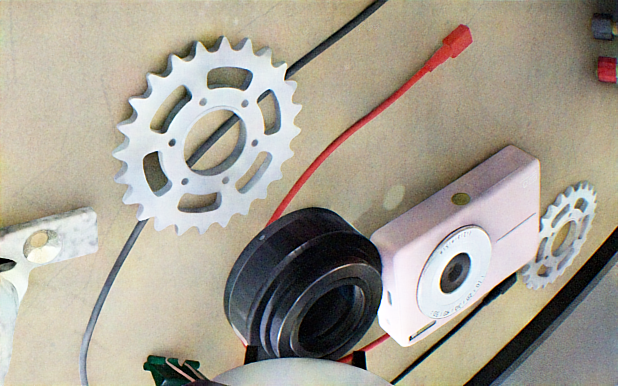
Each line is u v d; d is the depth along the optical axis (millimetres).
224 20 223
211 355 304
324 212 270
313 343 277
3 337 235
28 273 245
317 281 250
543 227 335
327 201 277
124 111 230
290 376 193
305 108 250
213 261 275
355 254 258
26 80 215
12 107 218
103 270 262
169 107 234
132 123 227
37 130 225
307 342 278
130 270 265
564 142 312
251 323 264
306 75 243
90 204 245
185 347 296
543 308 388
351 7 233
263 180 255
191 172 243
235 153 248
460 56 260
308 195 273
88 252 249
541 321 384
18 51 209
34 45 210
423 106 267
